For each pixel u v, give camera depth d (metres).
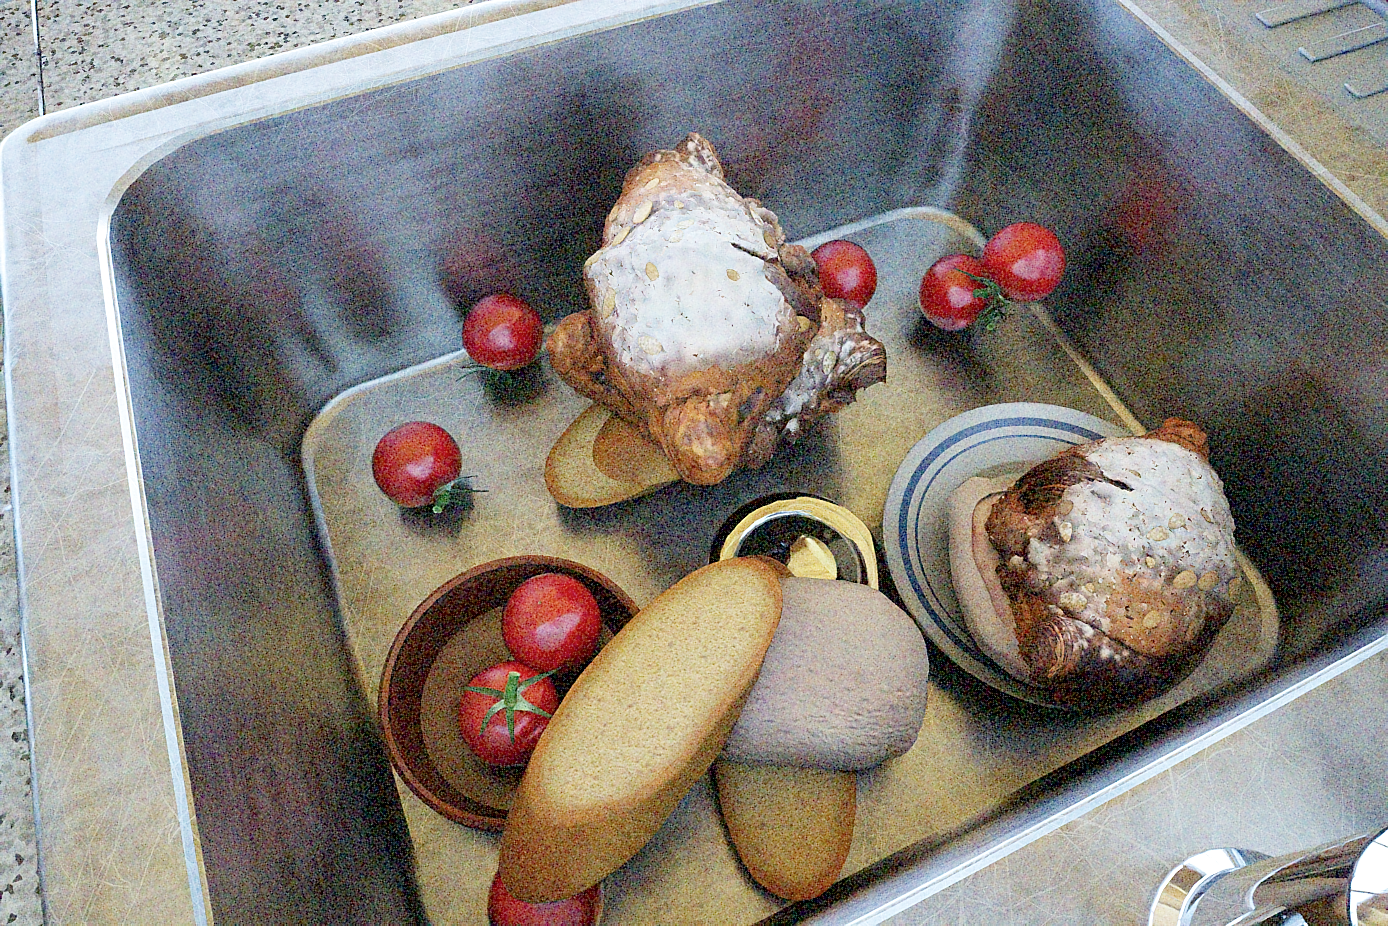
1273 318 0.413
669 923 0.378
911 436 0.506
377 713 0.422
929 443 0.483
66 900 0.222
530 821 0.333
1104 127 0.468
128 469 0.290
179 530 0.304
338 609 0.447
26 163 0.363
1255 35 0.420
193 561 0.305
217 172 0.391
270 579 0.374
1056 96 0.491
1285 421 0.424
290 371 0.479
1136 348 0.496
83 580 0.269
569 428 0.482
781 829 0.379
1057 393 0.523
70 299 0.326
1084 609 0.369
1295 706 0.253
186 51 0.408
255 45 0.410
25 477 0.286
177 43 0.411
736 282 0.368
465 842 0.393
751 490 0.487
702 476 0.372
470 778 0.402
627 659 0.367
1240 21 0.426
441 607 0.425
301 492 0.477
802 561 0.462
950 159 0.566
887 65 0.503
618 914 0.379
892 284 0.565
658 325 0.365
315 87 0.390
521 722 0.377
